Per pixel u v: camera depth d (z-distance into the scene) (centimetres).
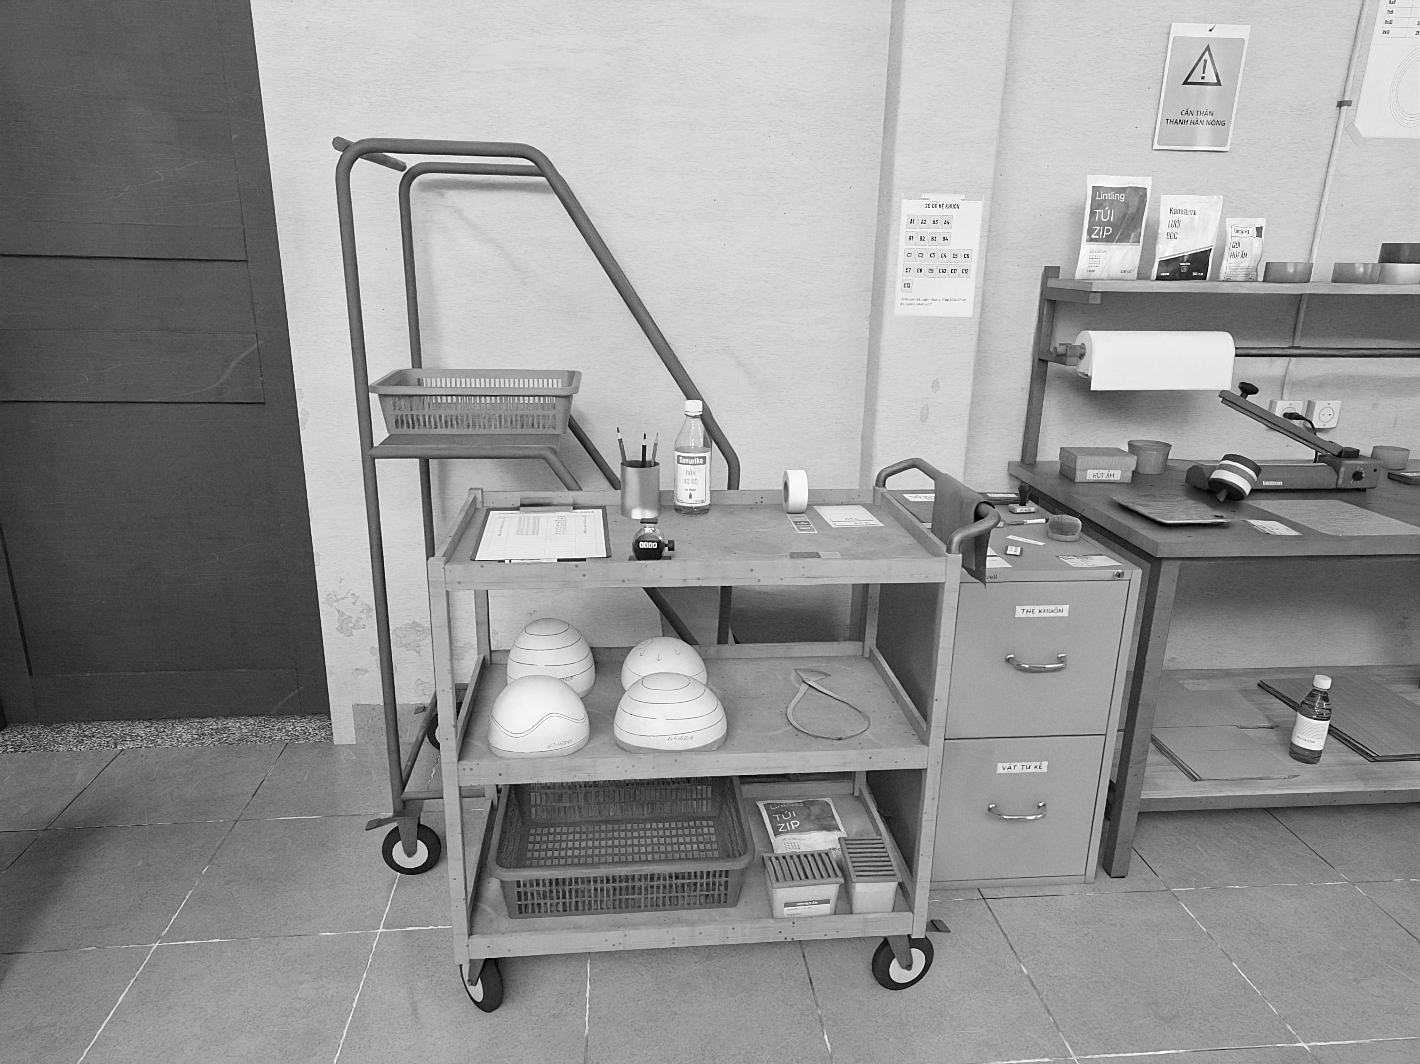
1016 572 190.7
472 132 225.0
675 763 158.5
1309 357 243.1
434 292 234.5
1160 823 238.4
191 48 231.1
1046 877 213.4
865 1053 168.8
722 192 234.6
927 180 227.2
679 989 182.1
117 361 248.4
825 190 236.9
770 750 160.5
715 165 232.6
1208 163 244.7
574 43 221.8
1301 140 245.4
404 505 249.2
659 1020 174.8
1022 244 245.8
